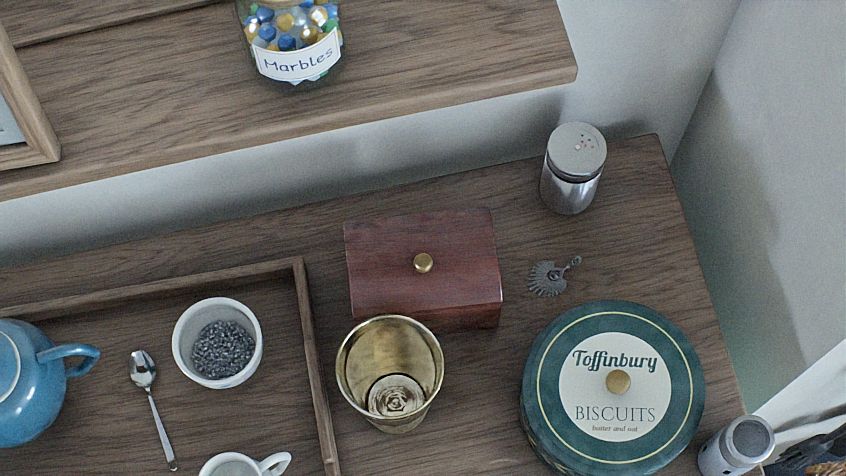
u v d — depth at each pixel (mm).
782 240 1114
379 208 1256
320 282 1226
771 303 1182
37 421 1089
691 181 1376
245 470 1091
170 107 766
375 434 1164
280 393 1173
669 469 1144
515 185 1264
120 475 1143
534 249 1235
